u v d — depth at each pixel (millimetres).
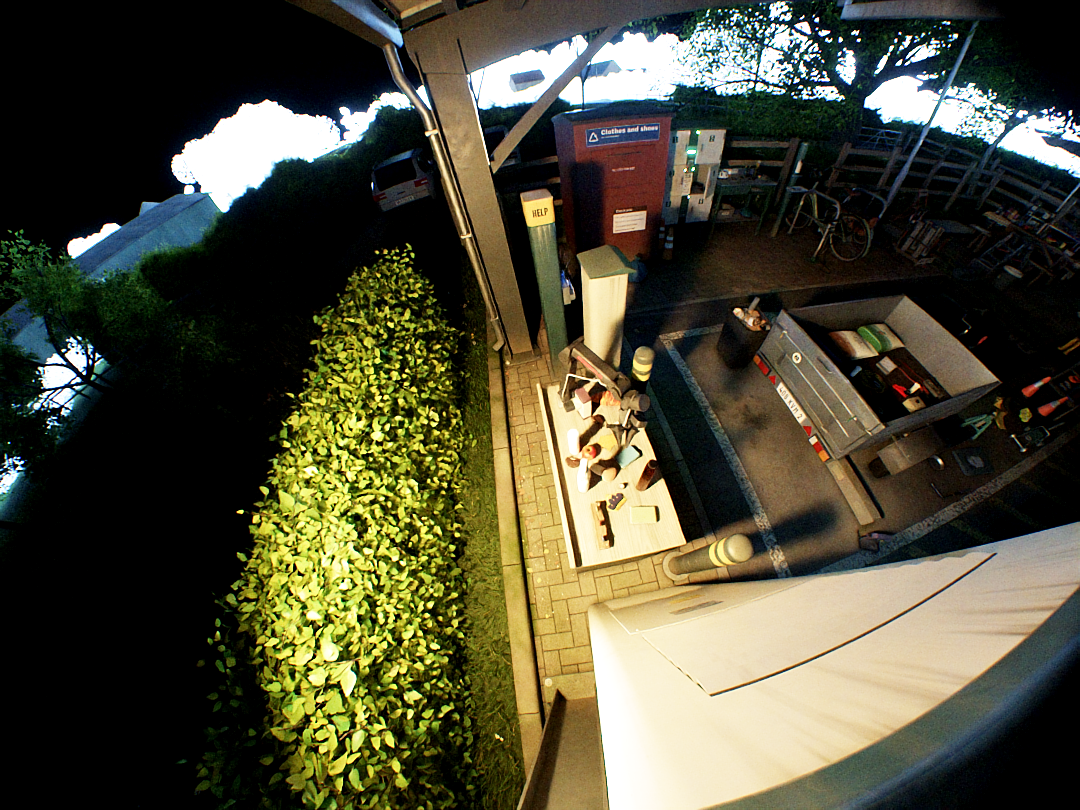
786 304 2769
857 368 1609
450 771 976
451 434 2120
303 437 1296
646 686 233
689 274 3324
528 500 2079
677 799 83
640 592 1600
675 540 1020
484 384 2684
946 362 1375
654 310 3018
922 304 2414
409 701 872
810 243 3470
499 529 1898
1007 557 131
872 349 1693
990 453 1353
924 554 1213
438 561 1442
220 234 11184
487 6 842
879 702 88
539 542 1893
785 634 239
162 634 1615
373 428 1416
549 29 948
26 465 2430
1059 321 1703
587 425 1383
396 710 791
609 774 140
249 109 23863
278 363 3567
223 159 26869
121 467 2987
